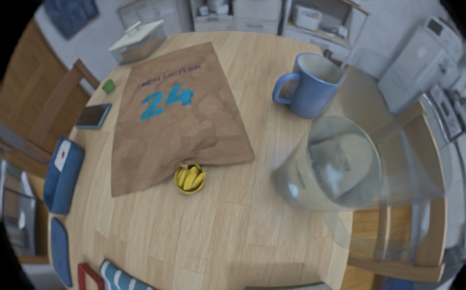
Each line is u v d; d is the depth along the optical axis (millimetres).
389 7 461
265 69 293
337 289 125
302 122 237
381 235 232
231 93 258
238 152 207
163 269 143
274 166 206
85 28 474
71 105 683
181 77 281
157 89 269
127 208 175
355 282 567
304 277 141
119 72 317
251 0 777
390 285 355
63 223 138
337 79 186
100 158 206
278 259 155
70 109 682
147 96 262
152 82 280
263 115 241
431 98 542
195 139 219
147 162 204
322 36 930
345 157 58
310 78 164
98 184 185
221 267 151
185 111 242
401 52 757
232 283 141
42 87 315
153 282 132
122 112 246
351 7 720
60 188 135
